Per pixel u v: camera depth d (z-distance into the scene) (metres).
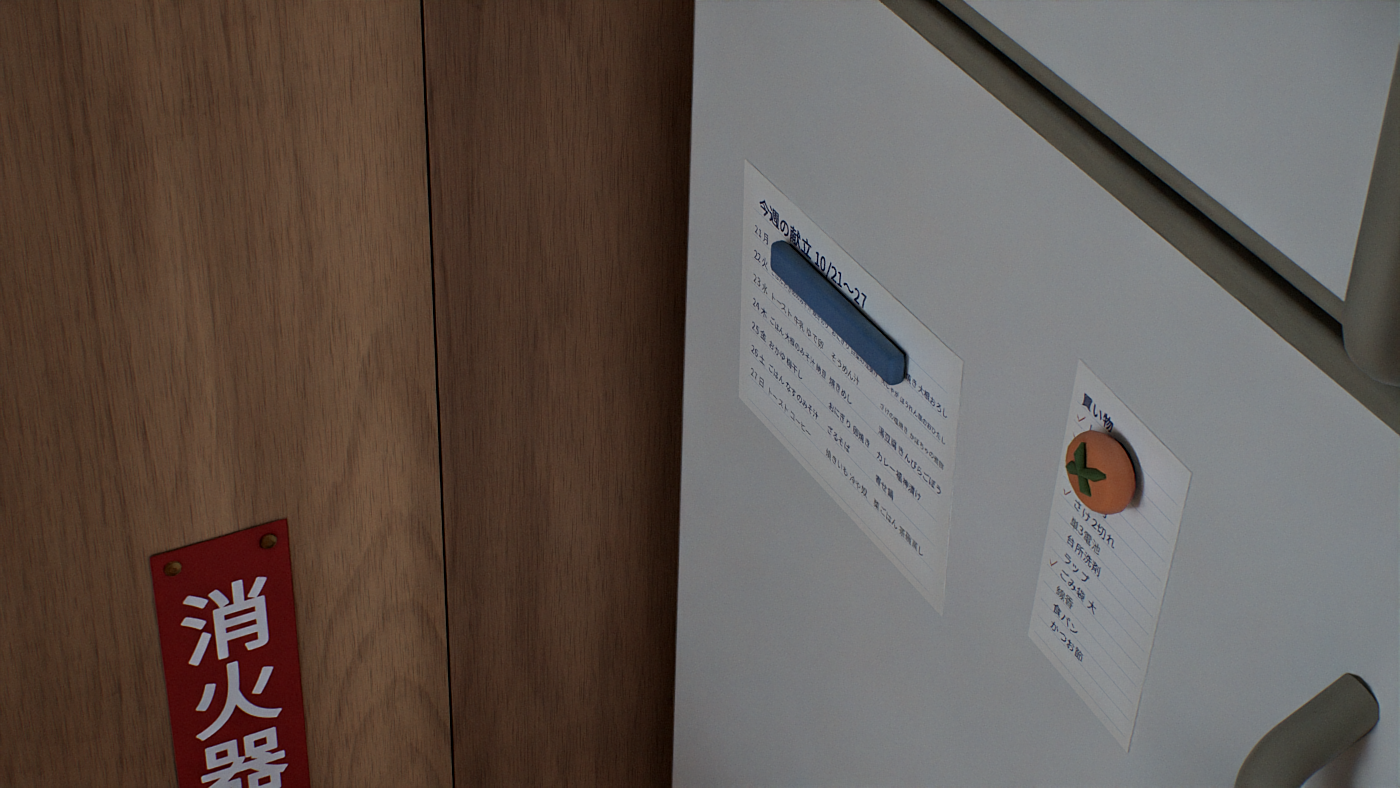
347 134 1.314
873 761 1.344
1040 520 1.118
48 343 1.298
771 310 1.316
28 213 1.252
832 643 1.354
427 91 1.323
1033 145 1.045
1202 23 0.923
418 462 1.458
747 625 1.455
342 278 1.362
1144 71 0.963
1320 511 0.930
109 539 1.385
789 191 1.262
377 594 1.499
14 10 1.190
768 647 1.435
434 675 1.558
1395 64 0.767
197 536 1.412
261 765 1.528
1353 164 0.867
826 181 1.223
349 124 1.311
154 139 1.262
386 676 1.539
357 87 1.301
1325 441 0.916
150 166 1.270
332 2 1.267
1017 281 1.084
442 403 1.442
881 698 1.315
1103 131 0.999
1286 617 0.966
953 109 1.096
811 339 1.281
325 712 1.532
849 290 1.229
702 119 1.335
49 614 1.393
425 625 1.531
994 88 1.060
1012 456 1.126
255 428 1.390
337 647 1.507
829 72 1.192
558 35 1.342
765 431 1.363
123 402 1.340
